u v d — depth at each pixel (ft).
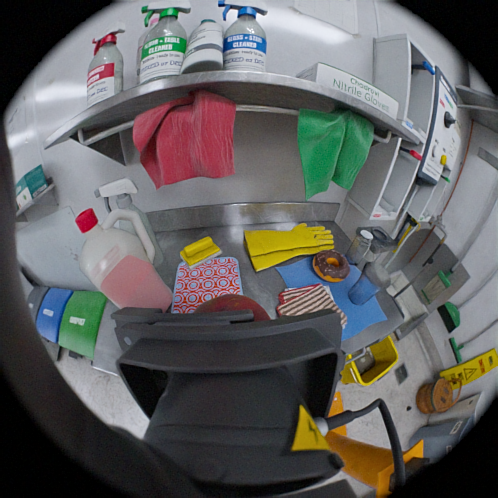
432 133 0.682
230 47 0.390
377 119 0.543
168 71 0.396
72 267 1.706
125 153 1.018
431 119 0.590
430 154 0.865
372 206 1.389
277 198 1.700
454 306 1.789
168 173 0.654
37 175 0.496
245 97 0.720
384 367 1.892
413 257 3.519
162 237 1.580
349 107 0.531
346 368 2.192
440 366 1.608
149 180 1.279
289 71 0.781
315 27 0.372
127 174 1.163
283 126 1.166
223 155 0.669
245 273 1.297
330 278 1.175
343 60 0.630
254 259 1.363
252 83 0.427
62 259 1.525
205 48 0.316
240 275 1.279
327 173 0.775
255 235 1.549
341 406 2.019
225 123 0.578
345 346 0.842
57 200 0.952
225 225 1.772
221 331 0.186
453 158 0.863
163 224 1.594
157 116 0.463
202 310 0.382
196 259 1.270
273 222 1.851
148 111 0.441
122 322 0.226
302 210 1.792
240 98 0.752
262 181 1.535
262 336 0.188
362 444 0.542
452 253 2.111
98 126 0.526
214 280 1.212
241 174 1.449
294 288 1.190
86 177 0.992
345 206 1.914
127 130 0.879
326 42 0.500
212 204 1.619
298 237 1.561
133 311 0.243
